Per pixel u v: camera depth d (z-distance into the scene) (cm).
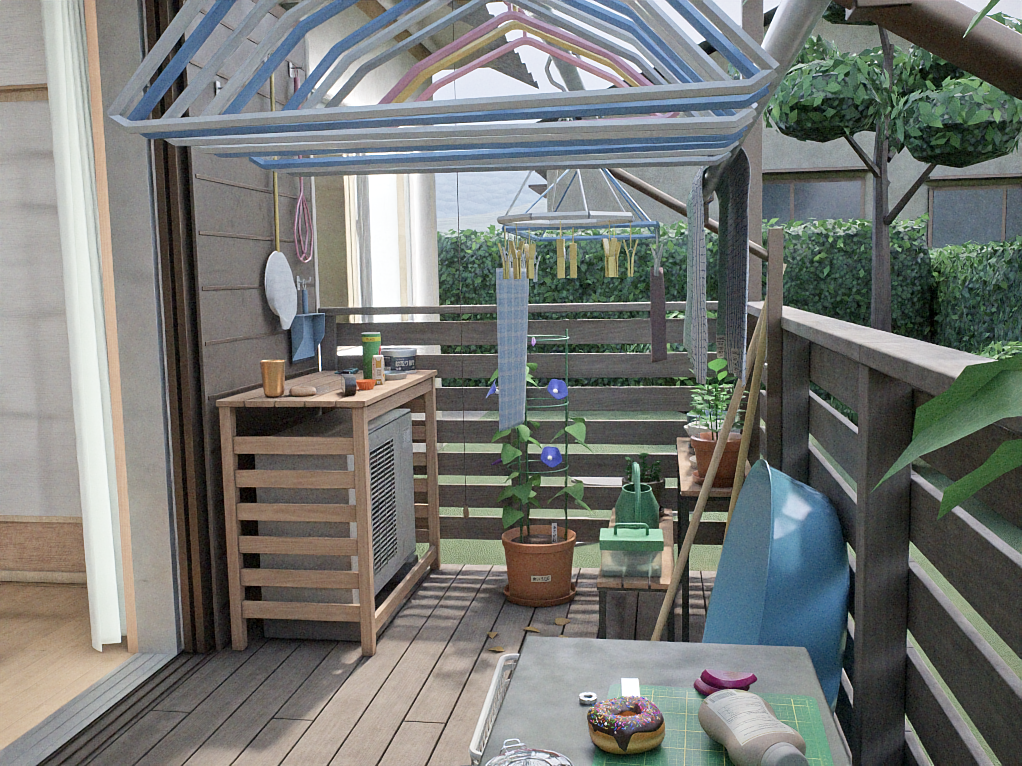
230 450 294.8
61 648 306.9
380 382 326.8
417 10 85.0
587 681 144.3
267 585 298.9
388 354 359.5
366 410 289.5
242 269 318.6
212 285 297.3
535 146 75.0
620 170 235.0
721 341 216.8
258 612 300.4
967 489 21.4
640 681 143.9
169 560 296.2
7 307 362.9
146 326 288.7
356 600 304.3
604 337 369.0
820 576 171.5
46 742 243.3
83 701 266.9
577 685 142.9
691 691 139.5
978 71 44.1
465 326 377.0
